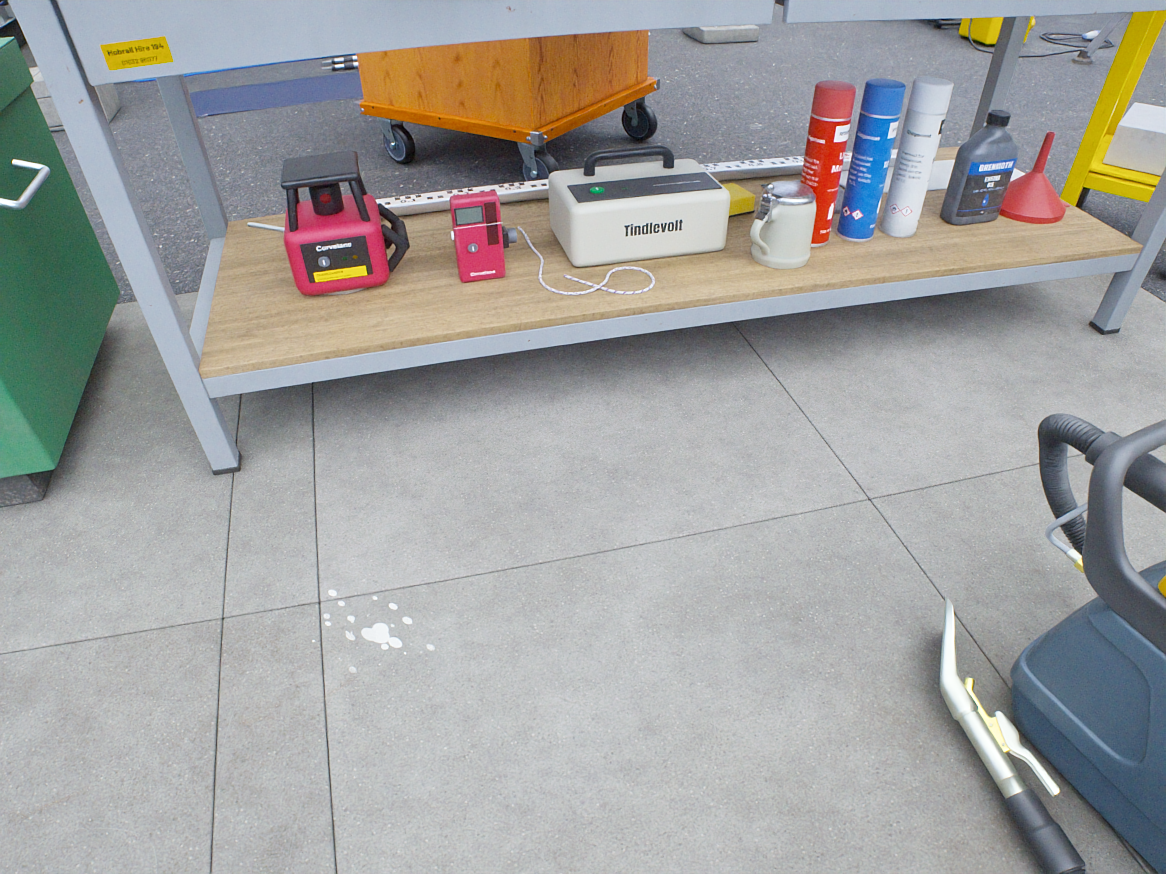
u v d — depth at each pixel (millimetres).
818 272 1332
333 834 831
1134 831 765
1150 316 1607
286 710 950
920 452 1288
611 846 815
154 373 1519
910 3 989
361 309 1270
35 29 802
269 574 1120
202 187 1467
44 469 1180
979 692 940
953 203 1449
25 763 890
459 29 899
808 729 914
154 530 1190
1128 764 741
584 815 843
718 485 1241
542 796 861
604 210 1281
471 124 2054
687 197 1300
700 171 1376
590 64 2063
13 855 807
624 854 808
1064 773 833
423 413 1398
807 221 1286
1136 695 716
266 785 873
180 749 907
